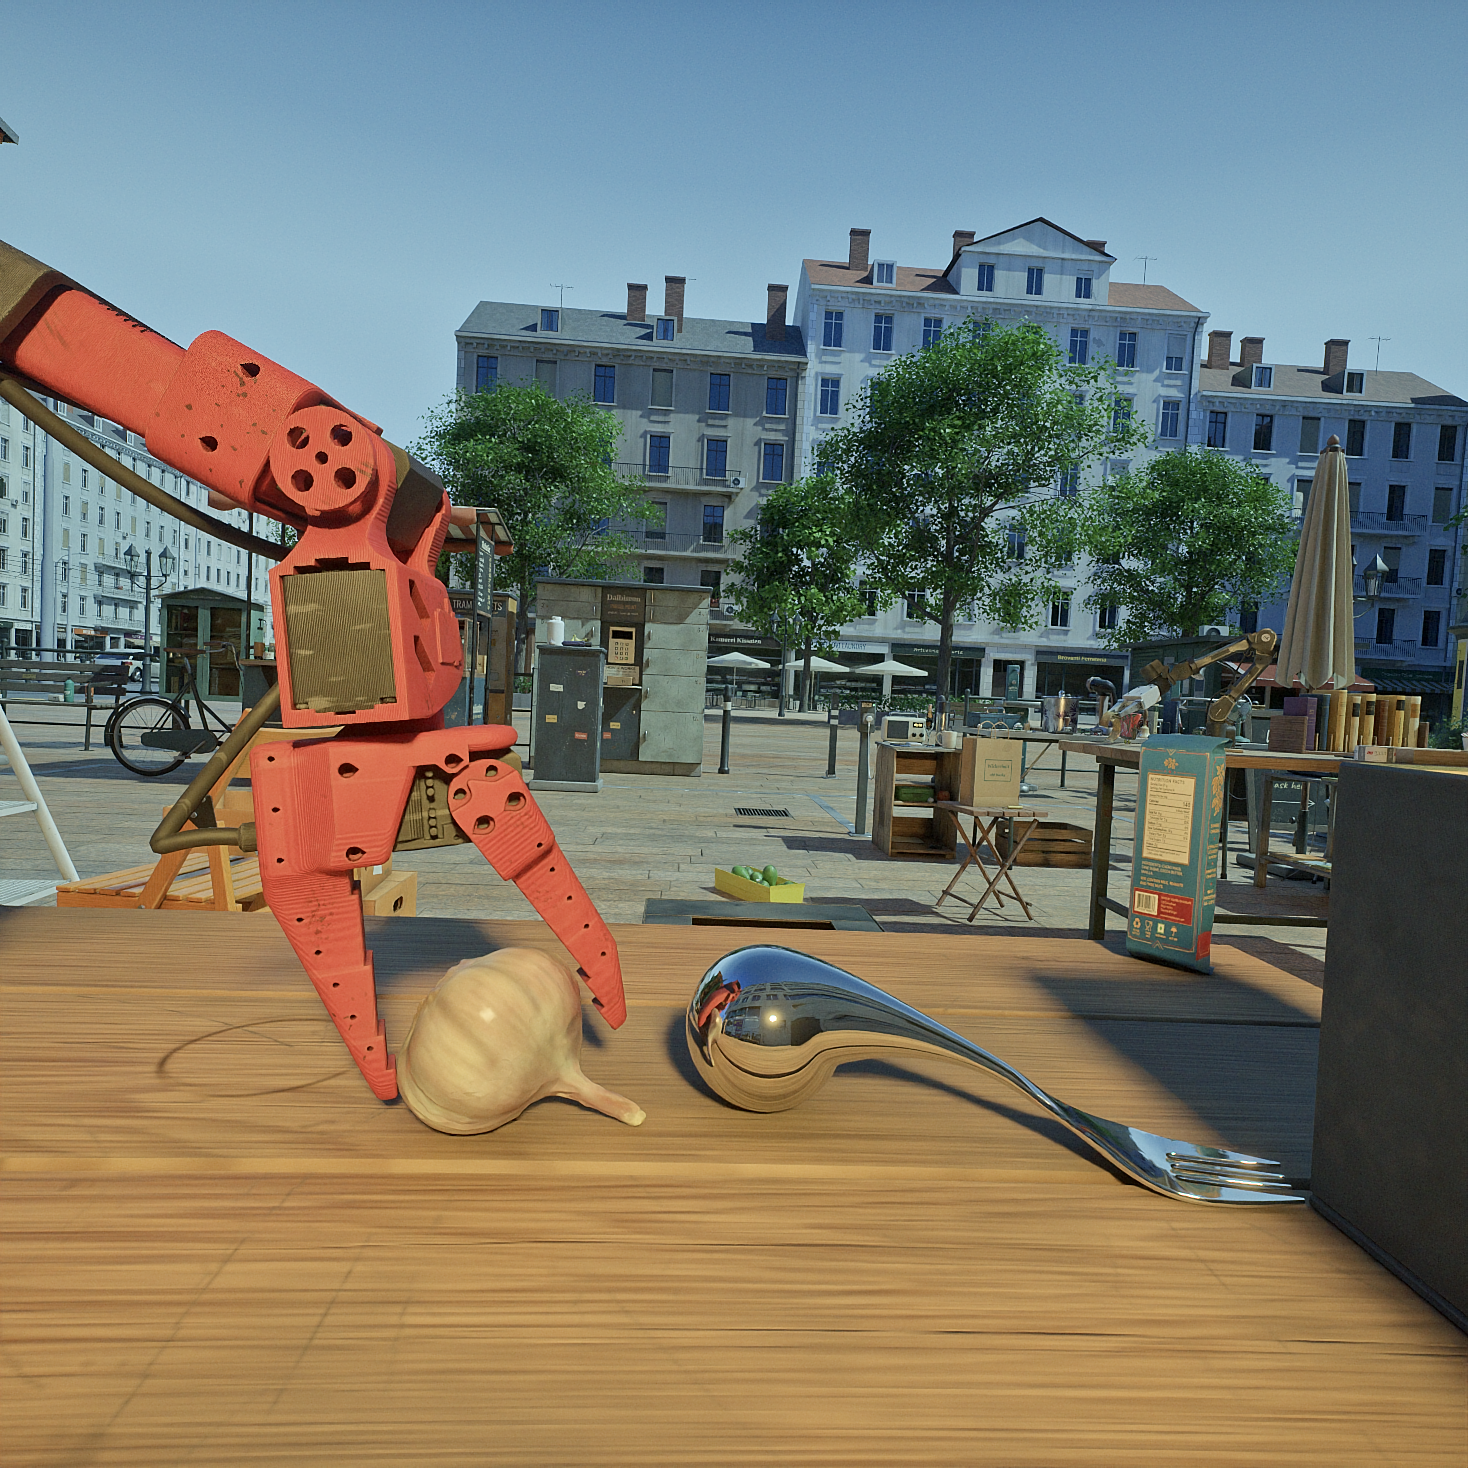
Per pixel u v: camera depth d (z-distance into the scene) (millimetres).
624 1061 308
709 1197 228
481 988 238
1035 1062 325
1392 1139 214
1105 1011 384
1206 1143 272
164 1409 158
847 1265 204
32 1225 207
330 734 1928
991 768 3772
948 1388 170
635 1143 253
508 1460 150
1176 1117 288
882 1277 201
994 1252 212
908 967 431
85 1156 235
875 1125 271
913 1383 171
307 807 229
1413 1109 209
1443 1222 200
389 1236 207
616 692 9067
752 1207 225
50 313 219
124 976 369
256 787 228
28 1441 151
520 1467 149
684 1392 166
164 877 1718
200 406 224
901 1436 159
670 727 9109
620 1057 311
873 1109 281
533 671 9614
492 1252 203
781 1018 258
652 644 9062
